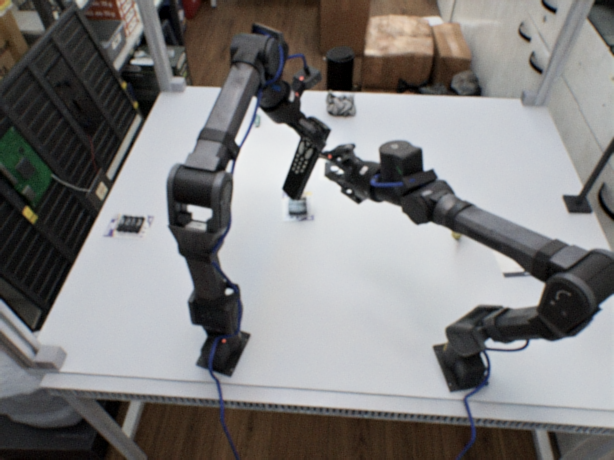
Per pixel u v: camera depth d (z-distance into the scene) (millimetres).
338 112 1486
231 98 733
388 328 992
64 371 932
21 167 1418
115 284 1069
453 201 742
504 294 1047
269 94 866
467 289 1056
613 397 894
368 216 1205
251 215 1209
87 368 936
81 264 1107
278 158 1356
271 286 1064
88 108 1765
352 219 1198
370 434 1589
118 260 1114
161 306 1030
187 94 1575
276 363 941
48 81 1579
